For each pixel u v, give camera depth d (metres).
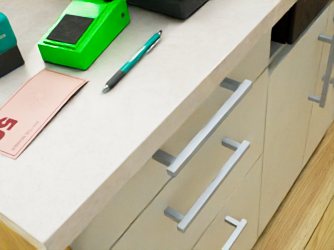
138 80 0.529
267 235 1.366
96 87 0.528
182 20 0.615
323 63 1.120
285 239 1.350
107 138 0.464
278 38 0.861
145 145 0.463
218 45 0.562
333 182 1.481
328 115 1.437
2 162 0.455
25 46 0.612
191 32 0.591
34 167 0.445
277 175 1.159
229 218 0.911
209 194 0.660
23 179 0.435
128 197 0.547
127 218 0.565
